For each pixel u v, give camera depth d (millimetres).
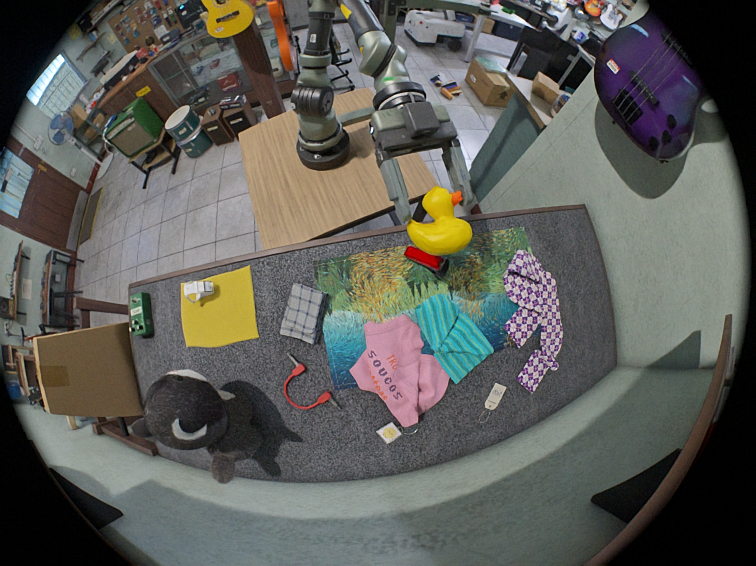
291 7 1603
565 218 515
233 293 463
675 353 190
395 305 461
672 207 206
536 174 745
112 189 1473
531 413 402
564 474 192
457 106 1611
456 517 208
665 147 145
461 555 122
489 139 1076
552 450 274
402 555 148
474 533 159
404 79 224
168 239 1331
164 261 1294
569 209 524
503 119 900
